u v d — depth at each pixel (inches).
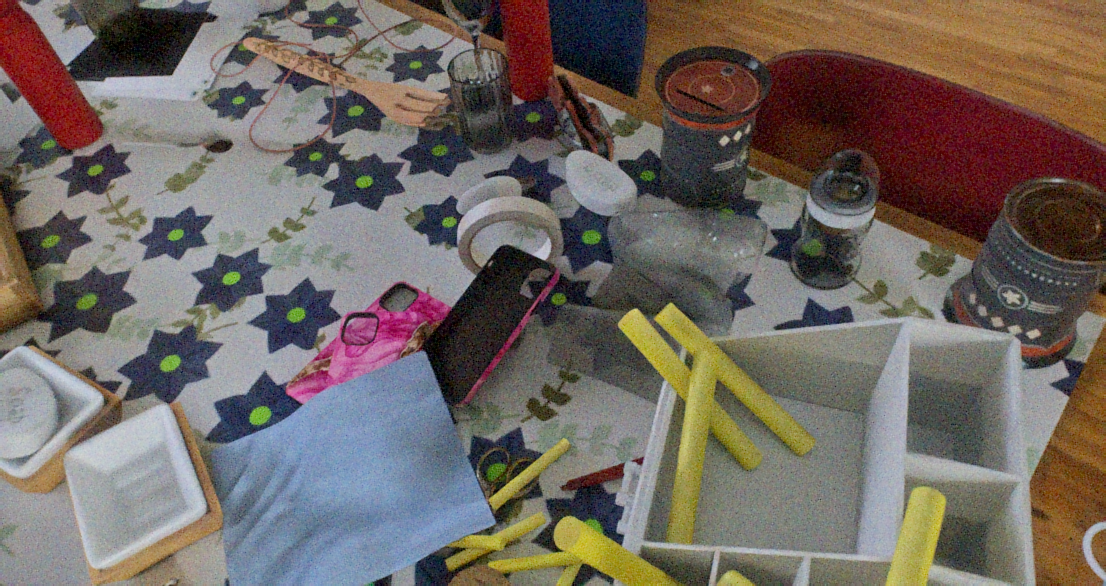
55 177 37.02
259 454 27.17
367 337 29.45
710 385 12.05
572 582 23.59
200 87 40.45
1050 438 25.82
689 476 11.89
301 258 32.81
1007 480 9.89
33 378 27.38
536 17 34.93
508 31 35.60
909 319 11.43
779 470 12.93
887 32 89.59
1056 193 25.54
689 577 11.64
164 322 31.15
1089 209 25.02
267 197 35.24
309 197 35.08
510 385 28.24
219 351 30.09
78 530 25.94
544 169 35.25
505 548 24.57
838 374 12.83
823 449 13.12
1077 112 79.29
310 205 34.75
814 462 12.98
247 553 25.01
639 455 26.20
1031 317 25.87
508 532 24.23
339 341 28.55
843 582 10.20
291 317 30.88
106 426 27.52
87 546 23.51
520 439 26.86
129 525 24.87
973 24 89.42
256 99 39.76
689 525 11.83
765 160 34.82
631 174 34.67
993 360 11.53
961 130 35.43
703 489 12.81
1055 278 24.37
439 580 24.11
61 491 26.87
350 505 25.64
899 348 11.46
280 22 43.98
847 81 37.27
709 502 12.67
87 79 41.64
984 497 10.33
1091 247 24.08
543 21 35.36
